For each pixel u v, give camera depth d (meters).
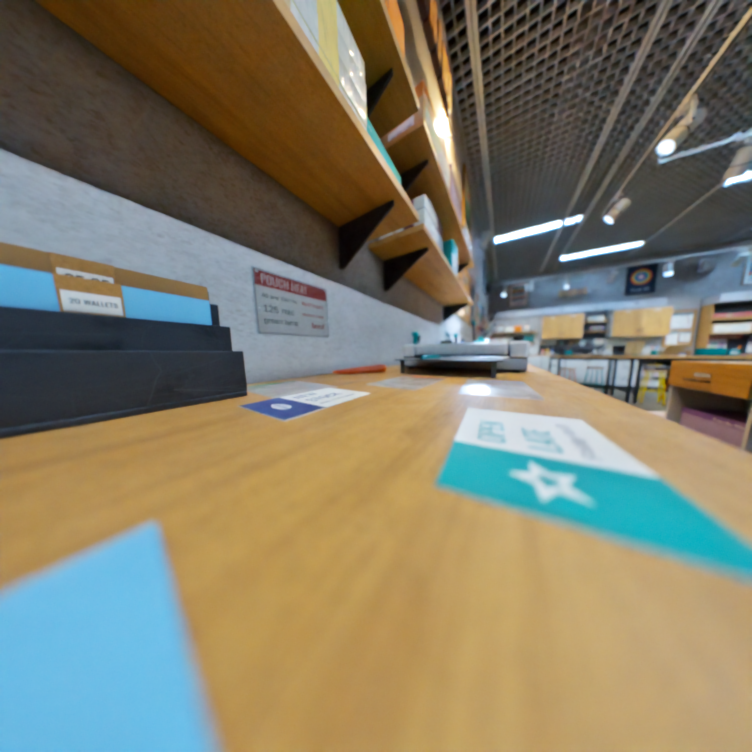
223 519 0.068
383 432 0.148
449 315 1.693
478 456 0.109
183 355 0.219
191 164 0.317
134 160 0.266
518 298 6.131
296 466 0.102
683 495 0.074
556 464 0.099
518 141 2.113
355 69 0.348
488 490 0.081
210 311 0.295
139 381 0.190
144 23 0.215
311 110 0.308
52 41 0.207
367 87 0.501
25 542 0.057
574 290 5.303
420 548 0.058
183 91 0.277
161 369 0.204
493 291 6.493
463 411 0.199
